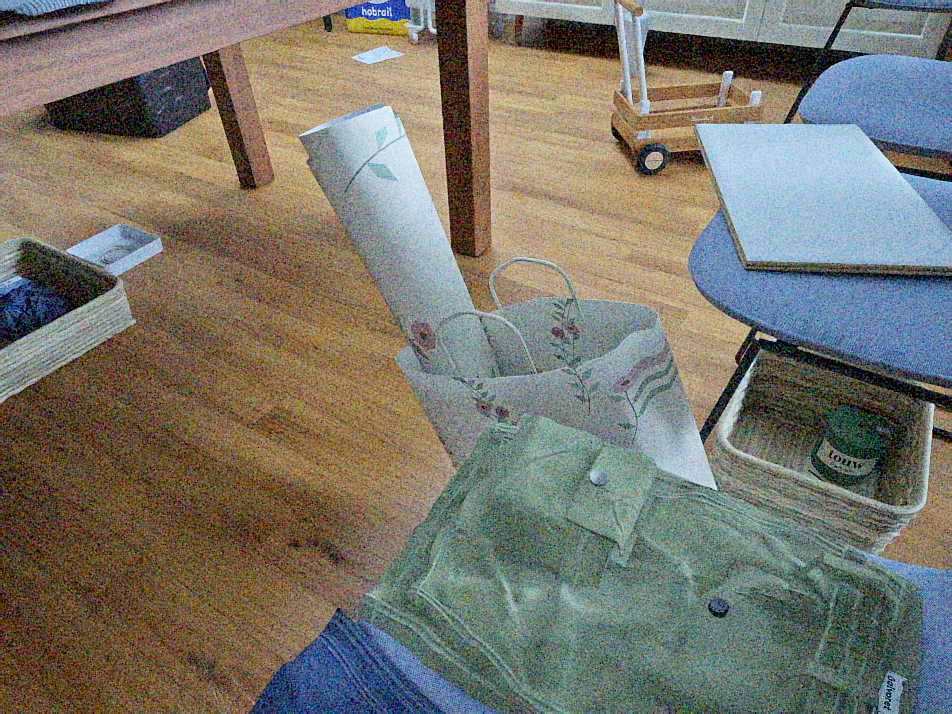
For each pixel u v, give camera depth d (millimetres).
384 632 425
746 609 399
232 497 1085
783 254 735
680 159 2060
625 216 1786
